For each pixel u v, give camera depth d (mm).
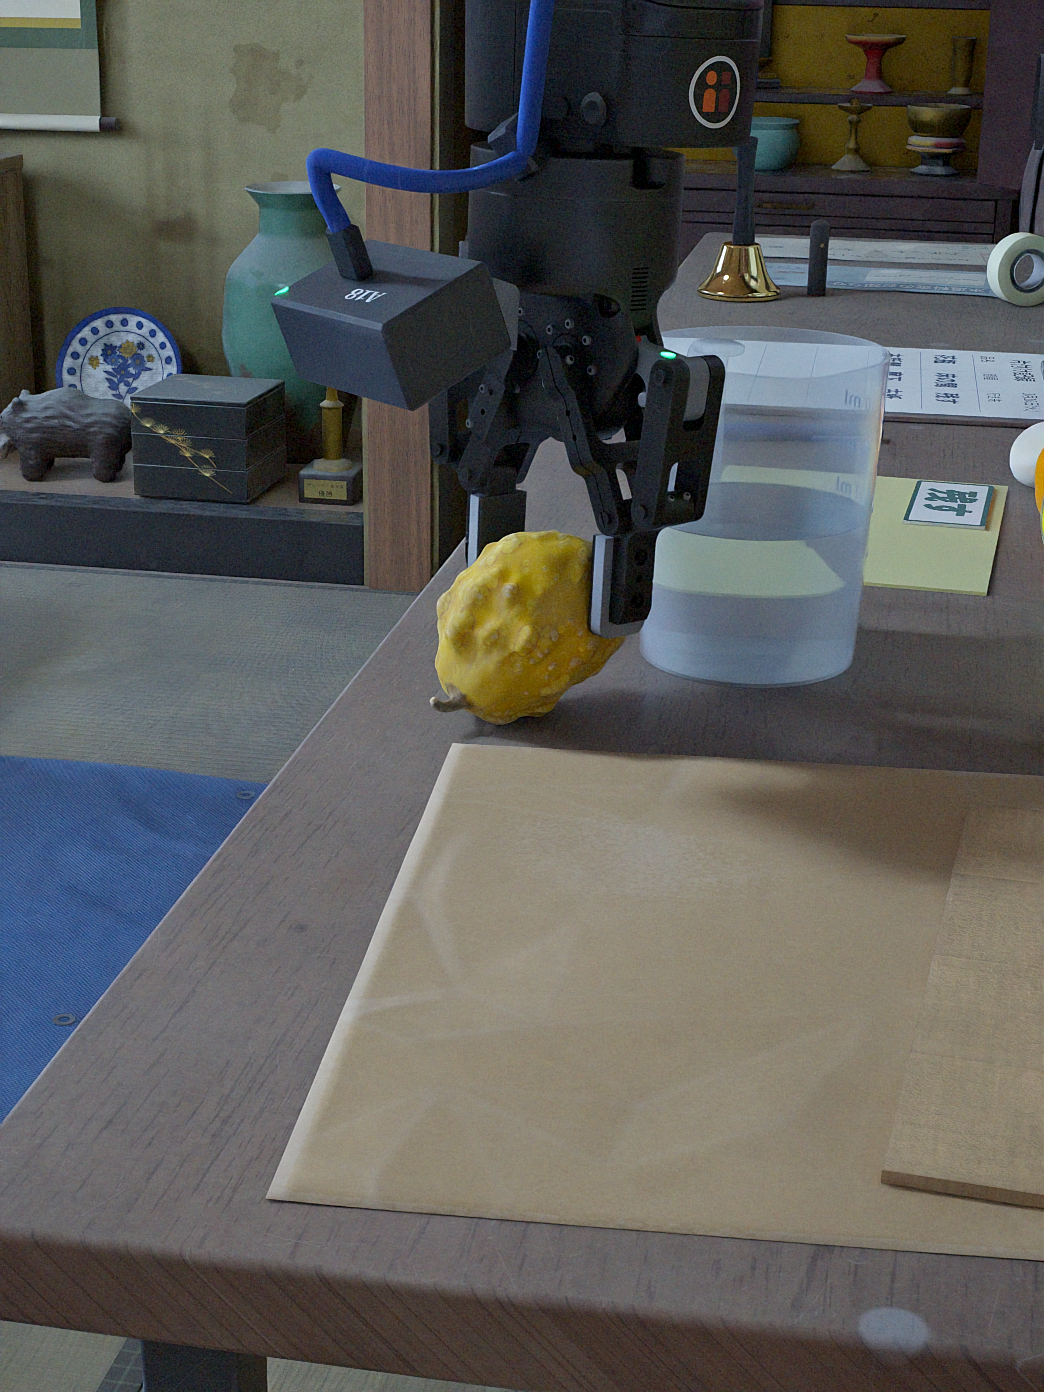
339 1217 501
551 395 760
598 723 808
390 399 705
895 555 1020
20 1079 1965
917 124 3195
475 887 670
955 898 658
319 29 3786
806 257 1908
